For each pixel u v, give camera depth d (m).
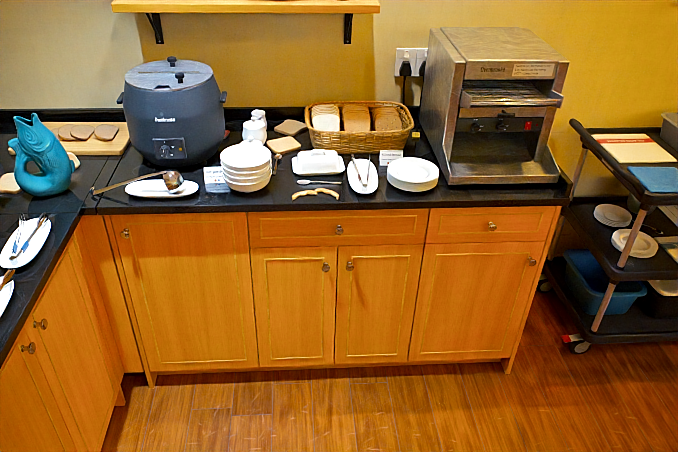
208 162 1.941
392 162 1.863
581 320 2.394
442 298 2.057
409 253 1.921
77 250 1.736
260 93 2.194
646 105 2.338
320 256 1.902
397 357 2.230
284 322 2.074
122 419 2.121
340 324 2.100
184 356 2.144
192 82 1.768
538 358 2.414
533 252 1.956
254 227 1.813
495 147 1.975
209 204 1.722
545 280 2.705
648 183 1.975
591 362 2.402
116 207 1.700
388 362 2.350
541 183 1.869
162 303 1.978
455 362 2.379
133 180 1.728
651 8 2.102
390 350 2.203
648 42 2.179
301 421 2.130
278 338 2.121
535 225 1.886
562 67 1.738
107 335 1.996
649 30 2.151
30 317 1.418
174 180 1.707
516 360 2.402
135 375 2.291
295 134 2.133
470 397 2.238
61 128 2.034
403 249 1.909
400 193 1.798
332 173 1.874
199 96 1.776
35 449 1.429
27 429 1.390
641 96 2.313
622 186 2.572
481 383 2.297
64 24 1.994
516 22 2.099
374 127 2.096
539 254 1.963
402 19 2.064
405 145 2.080
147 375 2.194
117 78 2.121
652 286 2.327
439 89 1.890
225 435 2.074
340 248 1.887
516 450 2.048
